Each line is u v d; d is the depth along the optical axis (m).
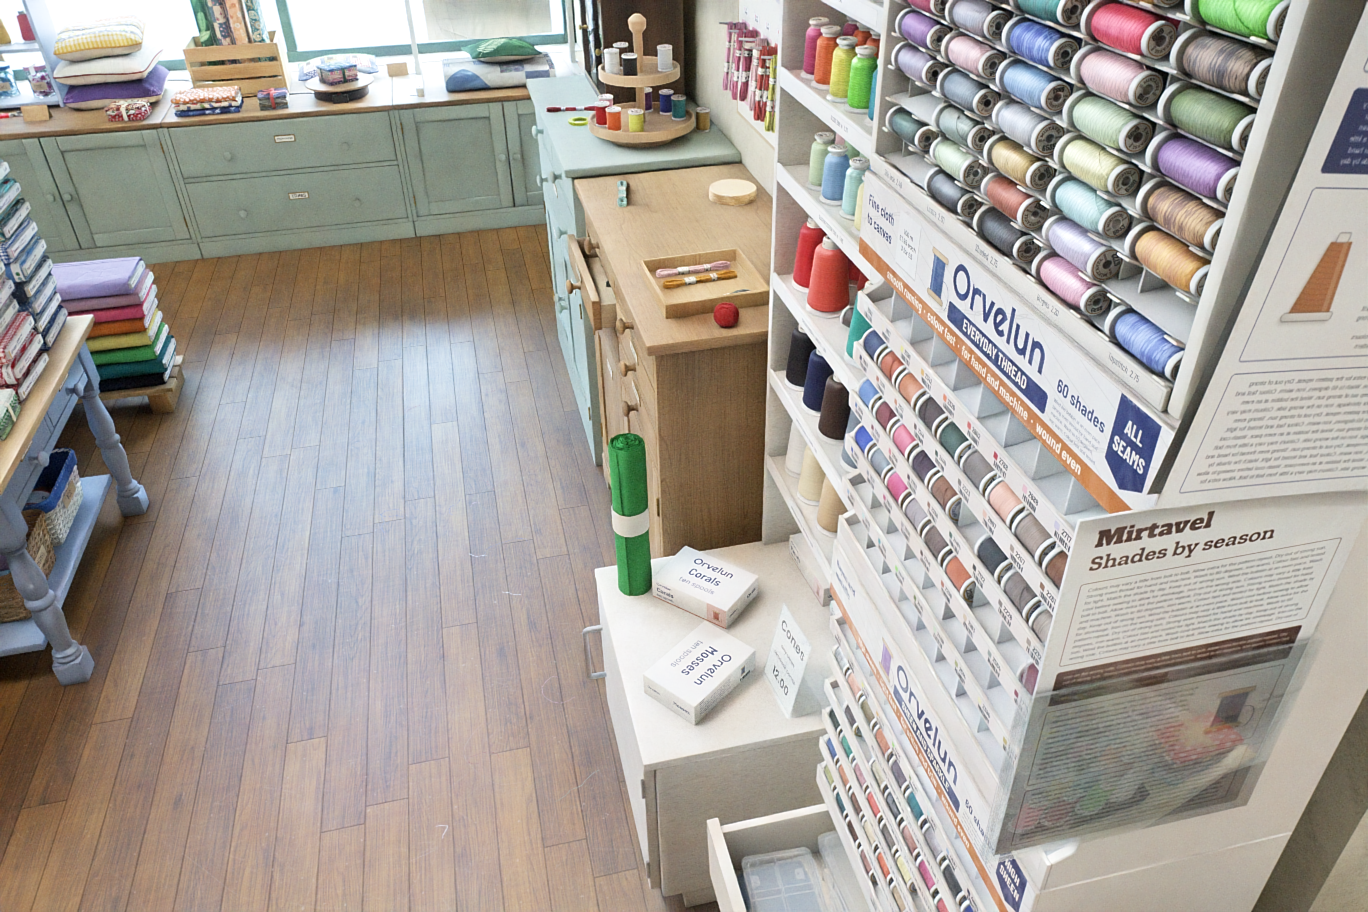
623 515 1.755
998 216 0.766
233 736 2.132
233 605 2.465
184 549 2.646
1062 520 0.718
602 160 2.448
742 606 1.812
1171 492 0.561
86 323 2.489
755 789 1.646
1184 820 0.827
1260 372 0.529
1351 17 0.472
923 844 1.083
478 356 3.477
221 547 2.650
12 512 2.031
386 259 4.176
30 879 1.870
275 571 2.566
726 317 1.737
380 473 2.912
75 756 2.099
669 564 1.862
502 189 4.340
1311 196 0.476
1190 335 0.570
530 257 4.165
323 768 2.059
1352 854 0.930
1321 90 0.490
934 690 0.989
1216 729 0.748
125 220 4.069
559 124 2.697
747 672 1.687
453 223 4.372
